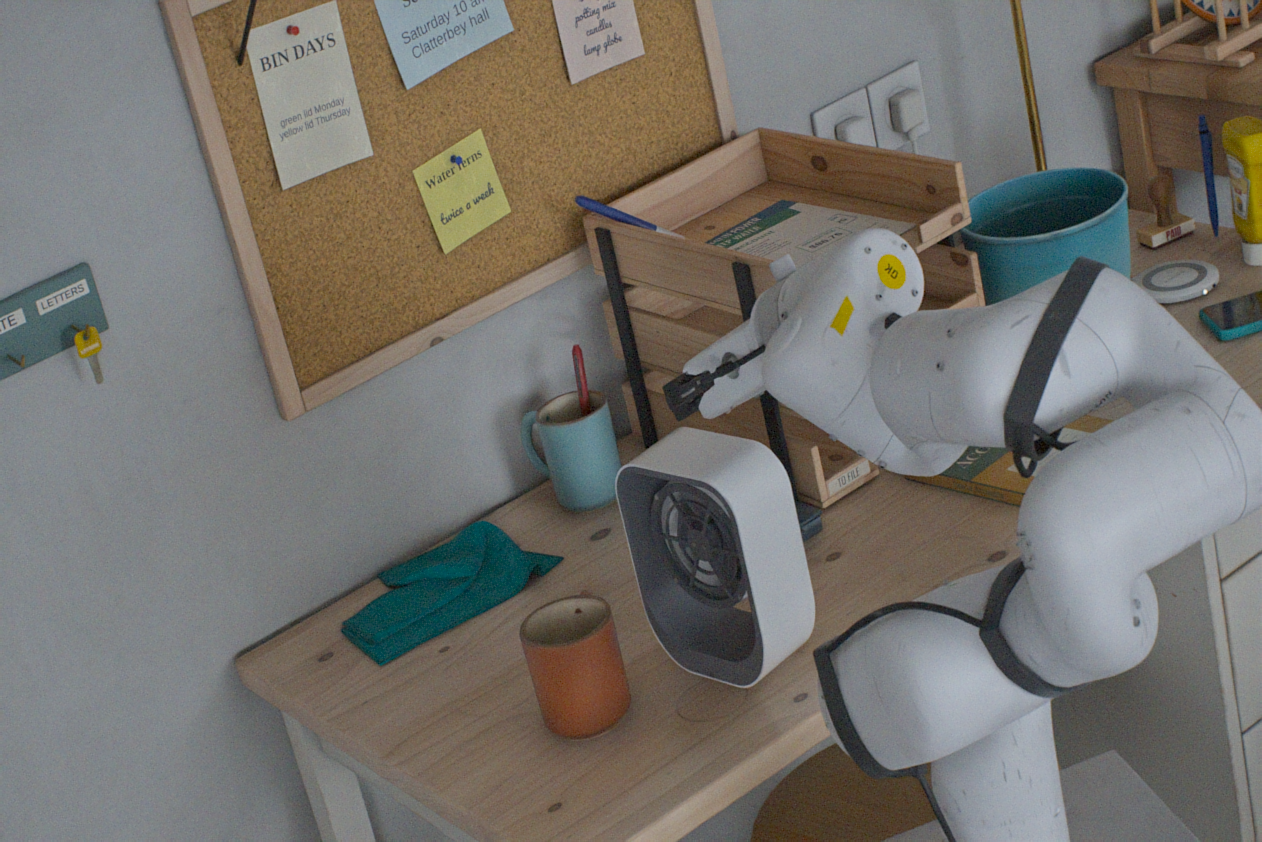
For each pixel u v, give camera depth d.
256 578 2.360
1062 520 1.376
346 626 2.332
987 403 1.455
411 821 2.528
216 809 2.380
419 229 2.387
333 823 2.371
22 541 2.202
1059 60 2.906
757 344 1.840
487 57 2.398
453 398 2.462
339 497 2.400
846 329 1.707
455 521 2.491
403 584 2.377
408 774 2.068
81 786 2.285
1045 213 2.508
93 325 2.192
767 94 2.640
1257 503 1.426
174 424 2.274
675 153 2.564
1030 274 2.363
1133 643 1.421
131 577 2.277
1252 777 2.406
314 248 2.319
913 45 2.757
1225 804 2.418
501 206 2.436
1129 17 2.967
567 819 1.939
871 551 2.215
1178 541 1.404
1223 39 2.787
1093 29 2.932
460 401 2.468
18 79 2.119
